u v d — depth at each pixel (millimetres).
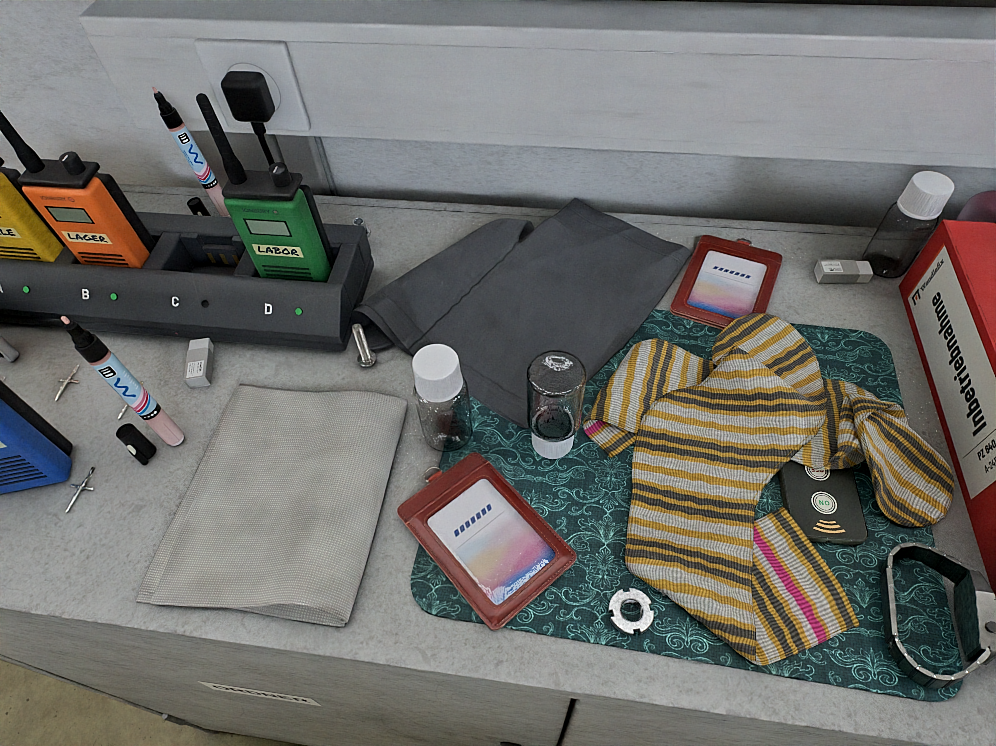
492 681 396
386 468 472
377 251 622
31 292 556
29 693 1152
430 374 418
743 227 620
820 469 448
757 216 725
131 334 573
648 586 420
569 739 558
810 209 708
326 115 610
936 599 408
